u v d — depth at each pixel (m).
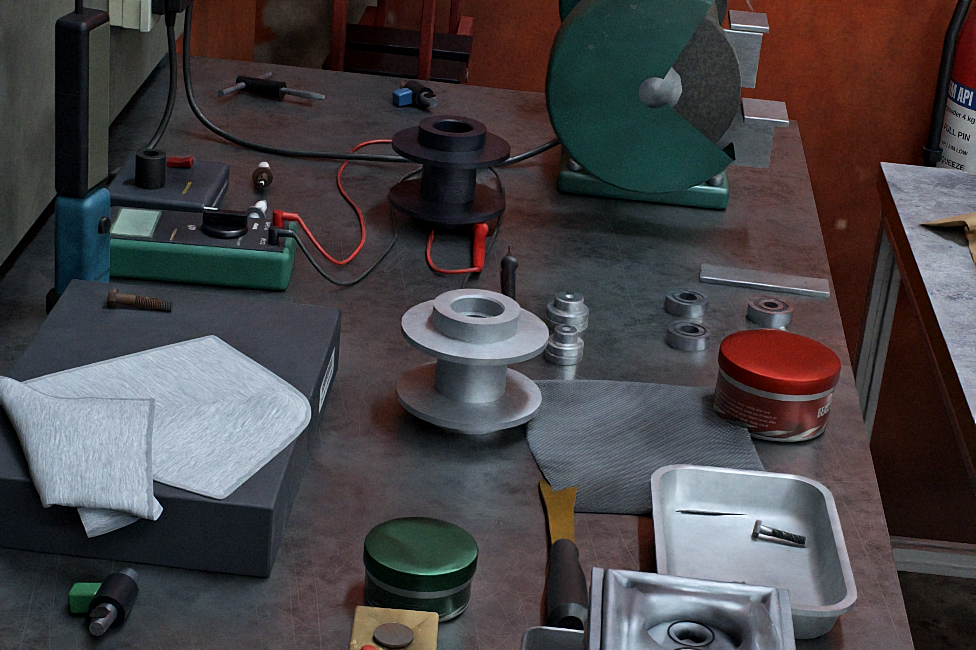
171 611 1.171
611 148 1.750
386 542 1.192
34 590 1.178
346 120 2.006
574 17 1.711
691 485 1.330
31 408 1.236
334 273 1.649
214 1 2.527
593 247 1.753
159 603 1.177
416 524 1.215
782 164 2.002
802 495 1.326
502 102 2.104
